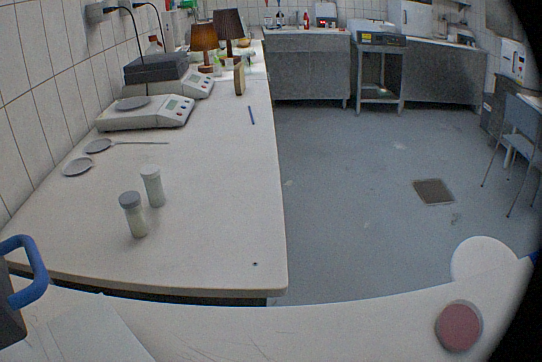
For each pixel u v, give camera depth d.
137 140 0.917
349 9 3.142
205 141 0.858
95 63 1.071
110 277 0.467
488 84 2.559
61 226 0.592
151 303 0.418
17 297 0.141
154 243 0.532
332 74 3.037
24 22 0.654
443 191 1.836
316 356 0.310
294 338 0.341
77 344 0.257
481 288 0.306
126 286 0.464
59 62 0.844
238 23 1.511
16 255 0.516
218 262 0.479
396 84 3.111
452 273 0.629
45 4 0.731
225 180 0.681
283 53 3.009
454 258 0.665
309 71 3.063
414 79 2.874
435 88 2.863
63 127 0.884
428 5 2.479
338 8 3.164
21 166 0.687
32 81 0.722
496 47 2.203
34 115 0.741
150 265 0.486
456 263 0.646
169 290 0.451
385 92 3.020
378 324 0.328
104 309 0.300
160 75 1.139
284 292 0.426
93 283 0.477
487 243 0.658
